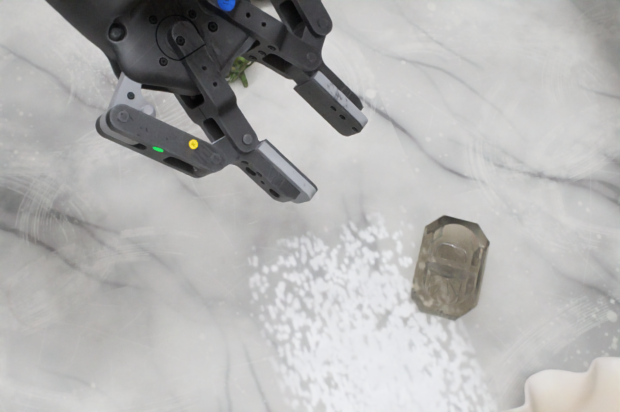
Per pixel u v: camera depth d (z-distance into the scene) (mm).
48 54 1032
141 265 944
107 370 900
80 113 1006
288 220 974
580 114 1050
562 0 1110
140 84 518
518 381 924
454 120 1035
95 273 937
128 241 953
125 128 505
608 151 1033
